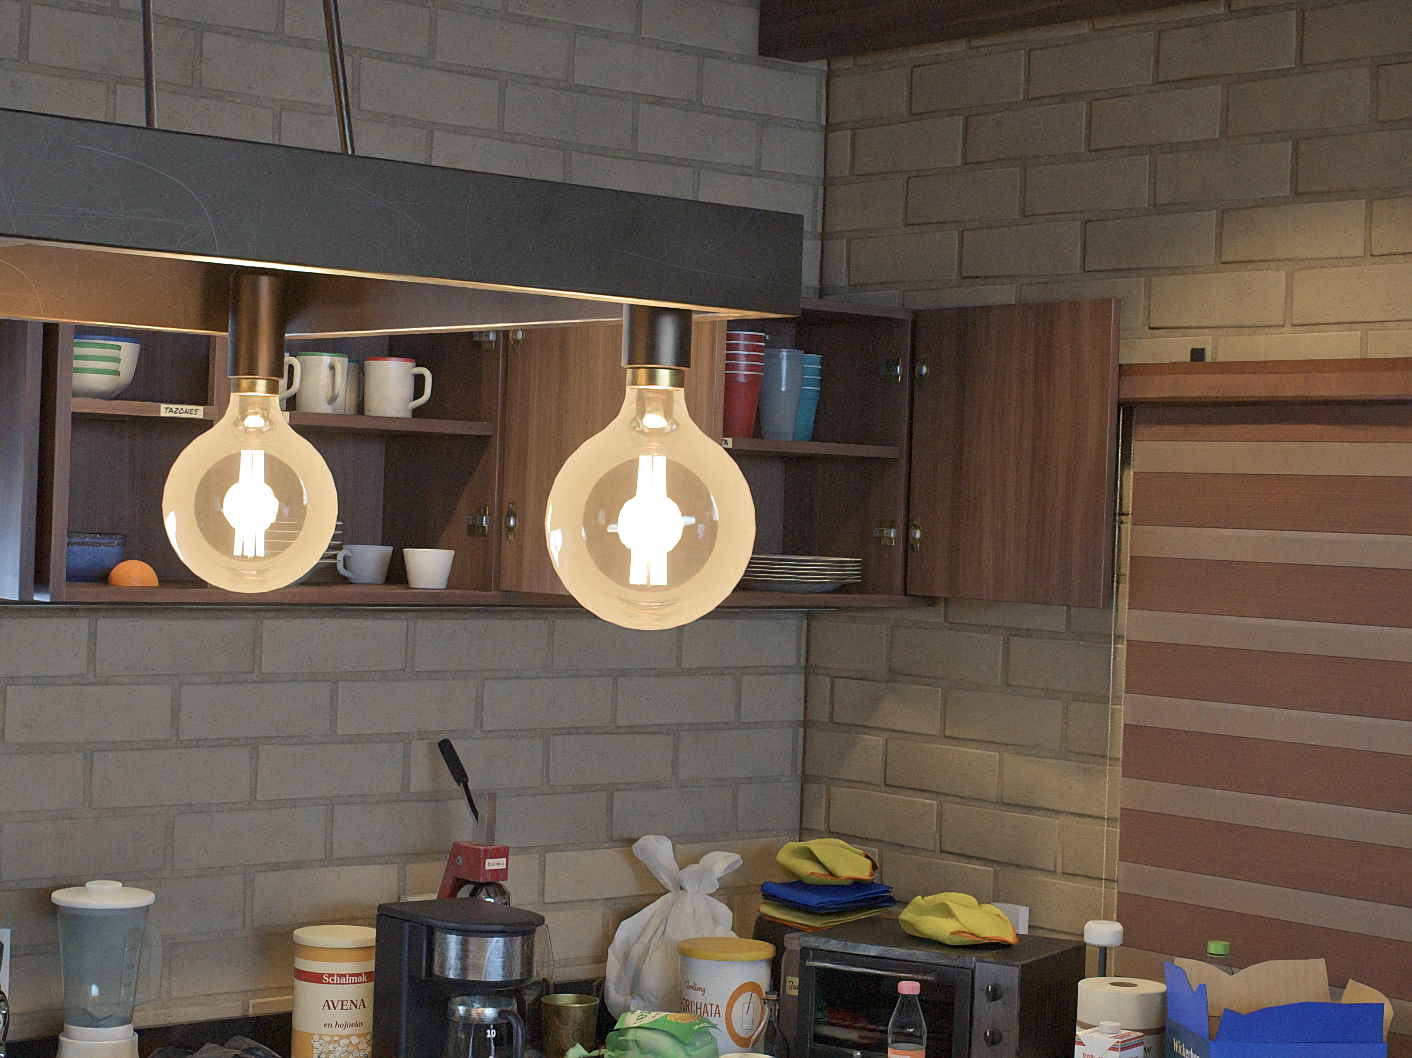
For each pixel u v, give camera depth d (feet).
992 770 15.872
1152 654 14.738
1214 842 14.381
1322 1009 12.377
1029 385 15.188
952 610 16.146
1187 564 14.566
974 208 16.089
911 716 16.395
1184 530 14.588
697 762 16.553
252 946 14.554
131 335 13.922
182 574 14.155
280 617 14.617
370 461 14.892
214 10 14.236
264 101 14.460
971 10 15.294
